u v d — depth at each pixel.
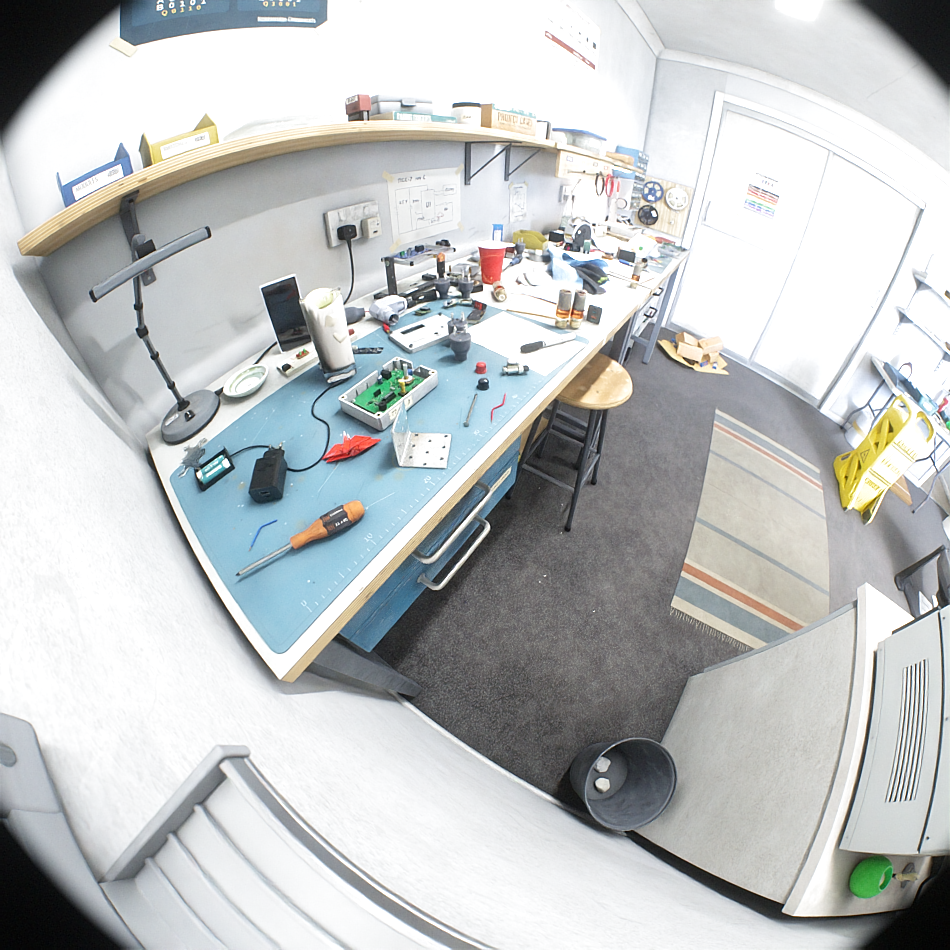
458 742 0.823
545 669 1.030
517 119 0.617
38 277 0.143
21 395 0.091
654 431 1.795
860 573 1.182
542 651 1.070
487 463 0.446
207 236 0.262
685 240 2.090
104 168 0.119
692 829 0.414
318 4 0.181
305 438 0.446
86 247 0.207
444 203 0.830
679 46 0.876
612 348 1.090
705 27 0.556
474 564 1.275
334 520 0.340
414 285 0.827
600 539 1.357
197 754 0.094
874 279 1.249
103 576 0.126
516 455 0.624
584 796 0.576
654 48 0.979
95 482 0.184
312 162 0.469
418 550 0.456
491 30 0.459
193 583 0.292
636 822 0.527
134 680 0.094
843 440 1.931
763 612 1.114
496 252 0.755
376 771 0.262
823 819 0.176
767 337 2.204
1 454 0.058
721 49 0.712
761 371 2.416
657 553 1.316
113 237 0.242
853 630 0.382
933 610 0.217
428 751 0.512
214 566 0.312
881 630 0.334
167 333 0.427
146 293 0.352
